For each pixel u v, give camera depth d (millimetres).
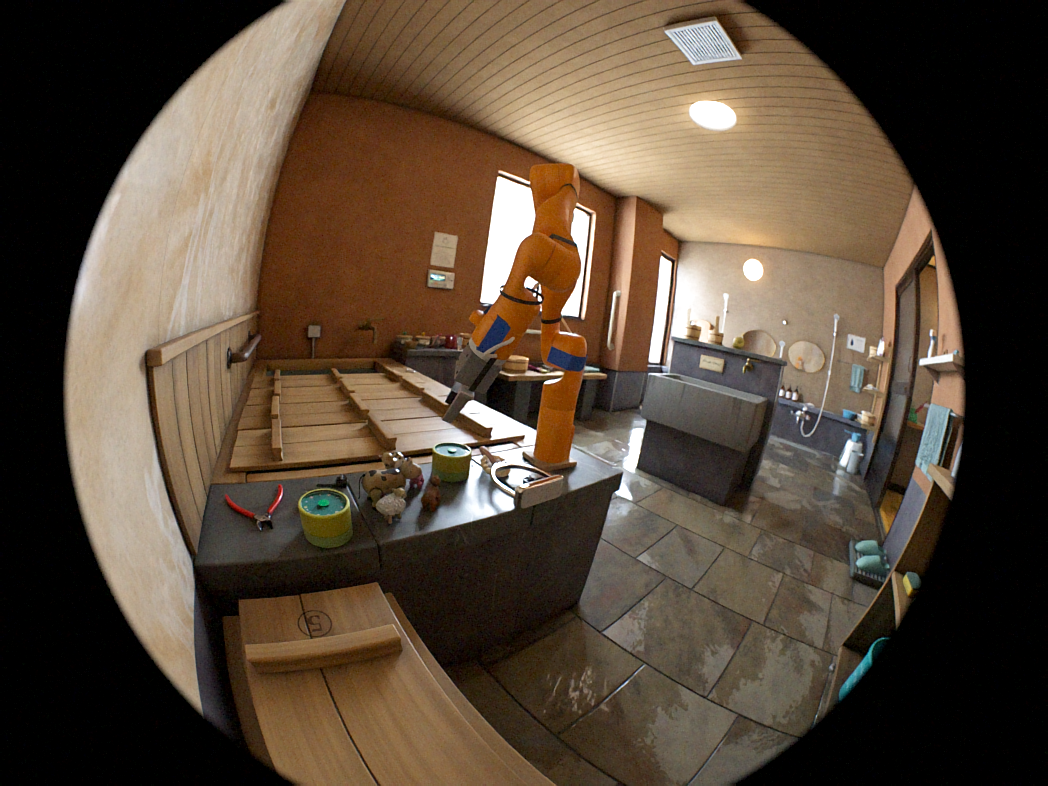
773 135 1274
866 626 384
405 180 2082
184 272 337
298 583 414
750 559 1191
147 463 212
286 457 668
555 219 518
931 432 614
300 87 896
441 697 266
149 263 197
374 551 485
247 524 424
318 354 2053
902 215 968
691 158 2081
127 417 172
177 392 333
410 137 1976
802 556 1126
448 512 623
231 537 376
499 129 2251
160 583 160
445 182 2273
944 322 566
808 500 1730
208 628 238
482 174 2436
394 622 373
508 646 796
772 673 534
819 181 1460
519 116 2006
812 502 1693
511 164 2565
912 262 998
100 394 116
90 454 90
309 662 250
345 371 2078
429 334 2551
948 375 532
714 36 652
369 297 2188
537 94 1672
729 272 3984
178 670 100
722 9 453
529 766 205
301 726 160
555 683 665
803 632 655
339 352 2147
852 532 1211
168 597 165
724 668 629
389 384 1516
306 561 410
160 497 233
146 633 84
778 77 722
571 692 631
